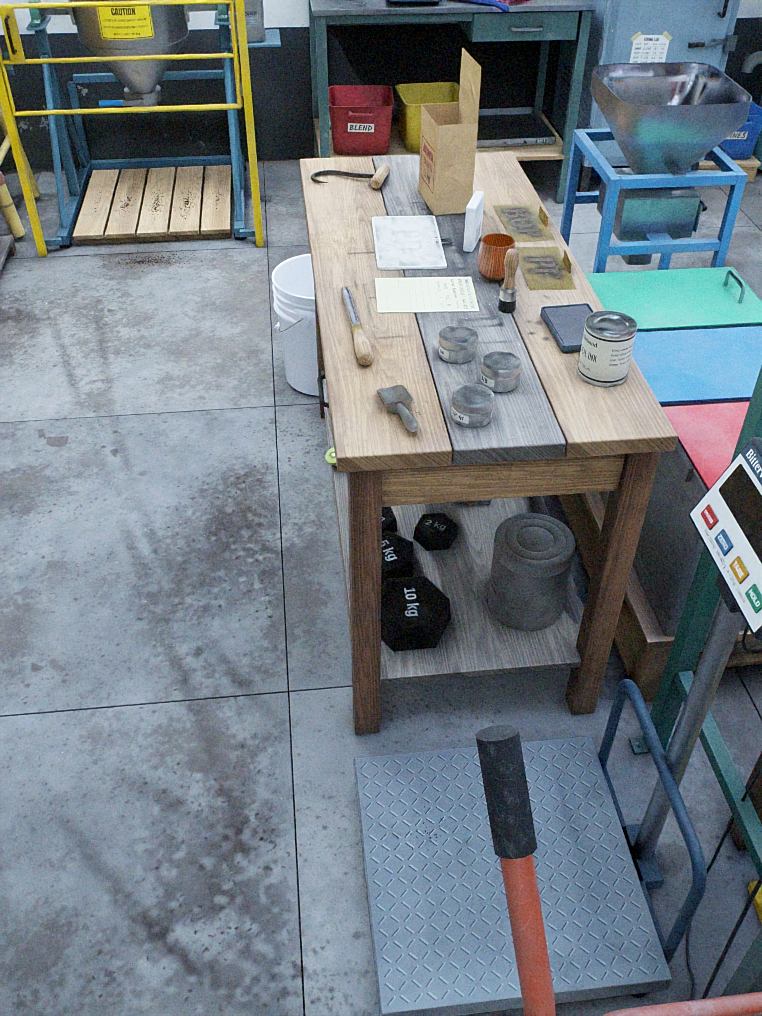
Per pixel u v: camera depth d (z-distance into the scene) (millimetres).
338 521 2359
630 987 1598
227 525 2594
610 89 2250
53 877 1826
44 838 1888
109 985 1674
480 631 2073
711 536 1326
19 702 2140
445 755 1929
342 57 4325
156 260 3789
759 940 1329
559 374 1724
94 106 4341
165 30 3596
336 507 2422
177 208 4047
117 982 1678
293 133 4526
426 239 2128
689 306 2258
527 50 4397
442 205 2223
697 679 1450
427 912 1681
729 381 2014
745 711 2136
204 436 2902
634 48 3808
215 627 2315
